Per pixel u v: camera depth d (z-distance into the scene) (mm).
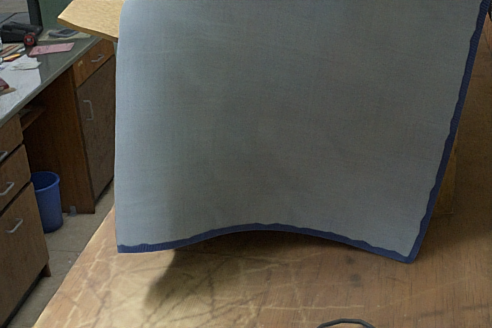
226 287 464
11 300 3152
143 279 478
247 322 432
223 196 464
